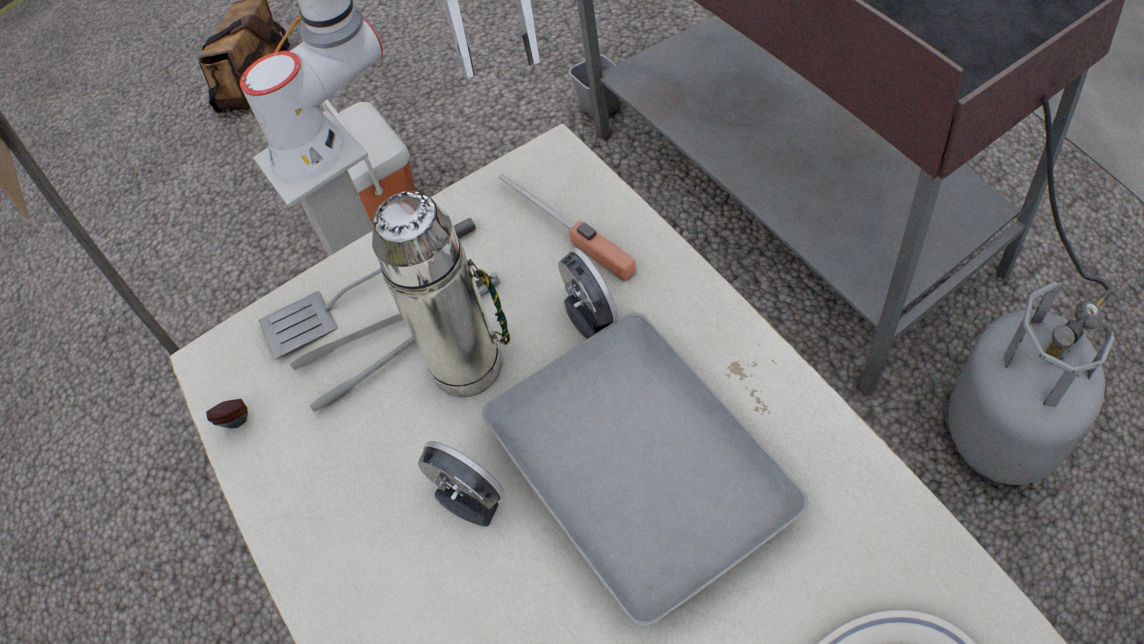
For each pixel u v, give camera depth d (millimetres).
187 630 1701
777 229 1866
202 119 2741
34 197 2669
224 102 2683
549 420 1059
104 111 2892
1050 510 1616
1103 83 2342
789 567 915
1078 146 2198
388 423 1089
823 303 2006
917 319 1712
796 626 873
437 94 2621
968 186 1873
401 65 2736
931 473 1718
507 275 1203
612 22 2728
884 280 1753
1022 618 827
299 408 1117
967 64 1195
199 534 1843
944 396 1819
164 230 2447
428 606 940
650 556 941
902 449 1762
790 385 1049
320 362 1157
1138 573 1484
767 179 1954
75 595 1767
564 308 1159
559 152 1331
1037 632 813
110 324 2257
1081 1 1273
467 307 971
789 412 1028
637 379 1077
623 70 2235
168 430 2022
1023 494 1650
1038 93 1260
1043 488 1648
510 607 929
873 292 1739
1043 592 1514
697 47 2259
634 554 945
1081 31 1216
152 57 3050
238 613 1719
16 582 1795
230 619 1712
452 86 2634
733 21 1482
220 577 1774
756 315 1115
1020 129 2261
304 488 1046
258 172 2531
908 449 1760
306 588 966
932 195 1313
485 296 1187
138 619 1723
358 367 1145
